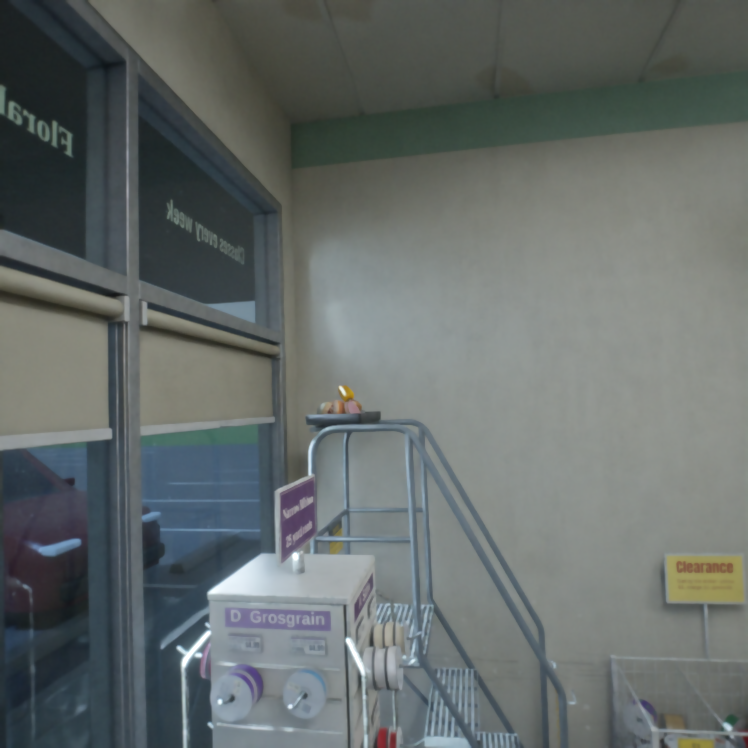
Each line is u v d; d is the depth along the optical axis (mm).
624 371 2260
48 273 1050
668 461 2215
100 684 1238
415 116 2461
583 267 2307
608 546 2240
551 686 2252
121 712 1226
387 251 2455
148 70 1389
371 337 2450
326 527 1969
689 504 2194
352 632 964
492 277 2371
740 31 1993
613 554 2235
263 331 2120
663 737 2009
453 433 2369
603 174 2310
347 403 1897
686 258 2239
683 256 2241
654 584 2203
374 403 2434
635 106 2299
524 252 2352
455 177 2418
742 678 2131
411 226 2442
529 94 2379
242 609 983
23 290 968
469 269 2389
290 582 1042
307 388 2490
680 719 2040
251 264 4287
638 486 2231
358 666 1000
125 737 1222
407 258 2438
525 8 1852
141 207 3010
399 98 2387
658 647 2189
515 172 2374
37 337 1037
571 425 2287
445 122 2436
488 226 2383
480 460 2344
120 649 1220
